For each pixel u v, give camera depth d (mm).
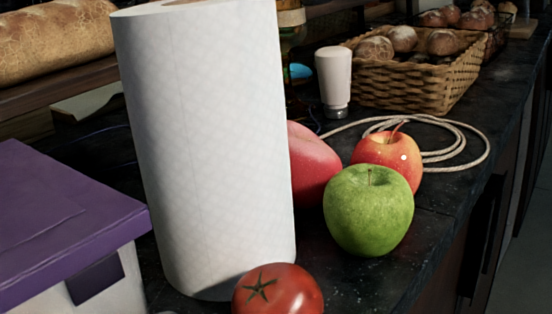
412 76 647
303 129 476
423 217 419
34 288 237
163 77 291
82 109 856
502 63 877
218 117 298
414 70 639
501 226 967
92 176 615
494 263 1027
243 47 290
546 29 1175
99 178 606
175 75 288
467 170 488
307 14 853
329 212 367
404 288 333
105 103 874
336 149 595
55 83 513
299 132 474
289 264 302
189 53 282
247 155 314
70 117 843
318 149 435
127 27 291
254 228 334
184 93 292
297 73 862
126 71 311
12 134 749
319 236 420
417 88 649
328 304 332
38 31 525
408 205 348
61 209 293
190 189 318
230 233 330
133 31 288
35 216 287
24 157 398
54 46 539
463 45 834
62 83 519
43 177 350
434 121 623
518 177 1387
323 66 662
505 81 764
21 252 250
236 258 338
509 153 841
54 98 515
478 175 473
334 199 361
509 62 879
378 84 693
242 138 308
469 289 649
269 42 307
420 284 357
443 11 1042
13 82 521
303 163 430
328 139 630
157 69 290
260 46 299
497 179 634
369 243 349
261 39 299
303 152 431
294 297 275
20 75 519
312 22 1250
